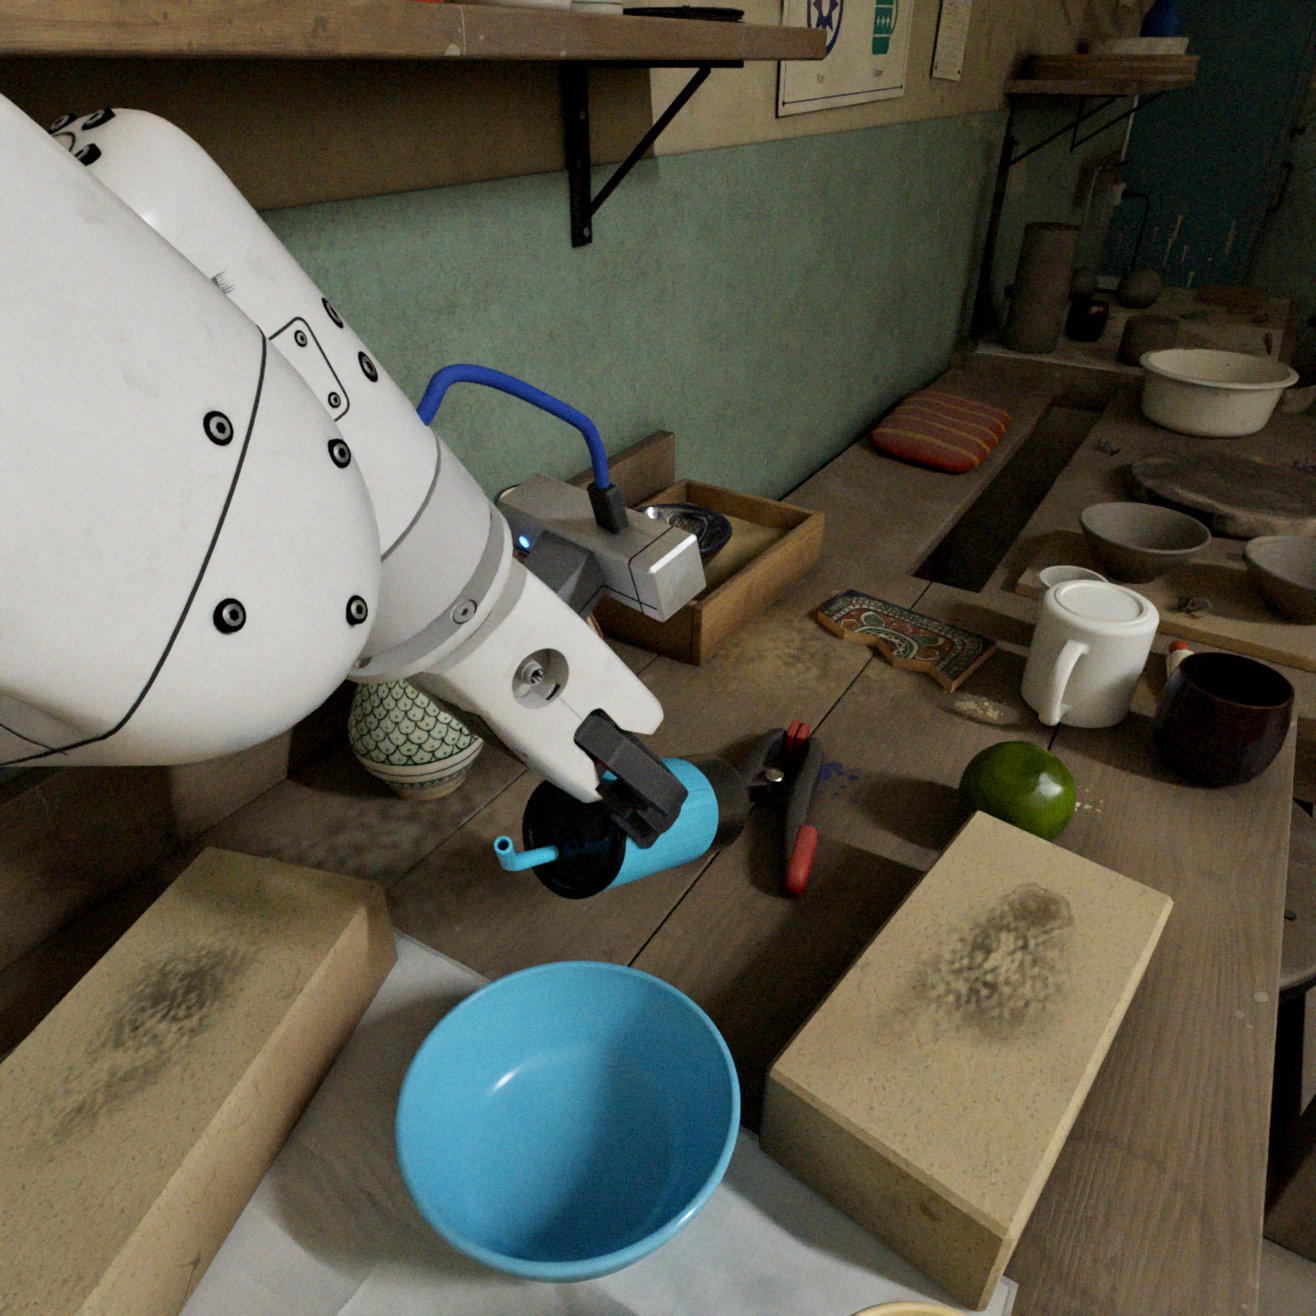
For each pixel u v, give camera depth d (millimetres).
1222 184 3044
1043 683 747
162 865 615
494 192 727
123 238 130
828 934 567
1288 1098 1347
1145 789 680
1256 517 1209
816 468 1498
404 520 253
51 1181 376
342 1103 472
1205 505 1242
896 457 1513
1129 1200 434
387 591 259
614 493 331
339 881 513
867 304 1484
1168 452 1411
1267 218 3658
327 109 590
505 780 688
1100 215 3066
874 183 1369
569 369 873
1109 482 1402
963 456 1489
